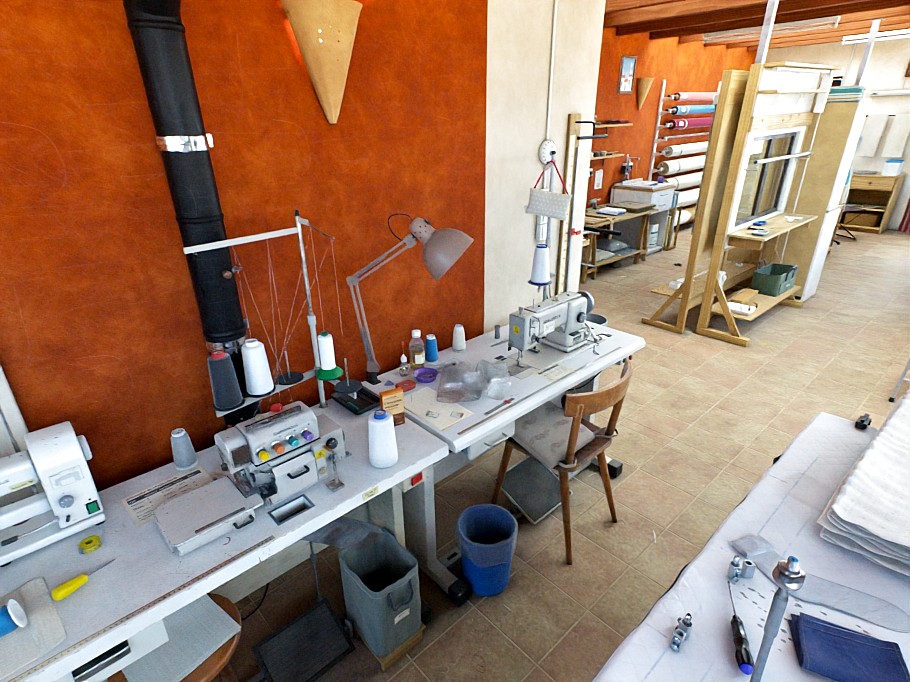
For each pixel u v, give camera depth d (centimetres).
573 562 218.8
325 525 146.1
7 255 133.6
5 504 146.7
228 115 157.8
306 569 217.8
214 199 147.9
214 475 153.6
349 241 198.7
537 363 218.0
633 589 206.6
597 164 627.9
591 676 175.8
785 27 529.3
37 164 132.3
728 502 251.2
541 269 232.4
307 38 161.6
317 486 148.2
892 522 107.9
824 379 362.0
